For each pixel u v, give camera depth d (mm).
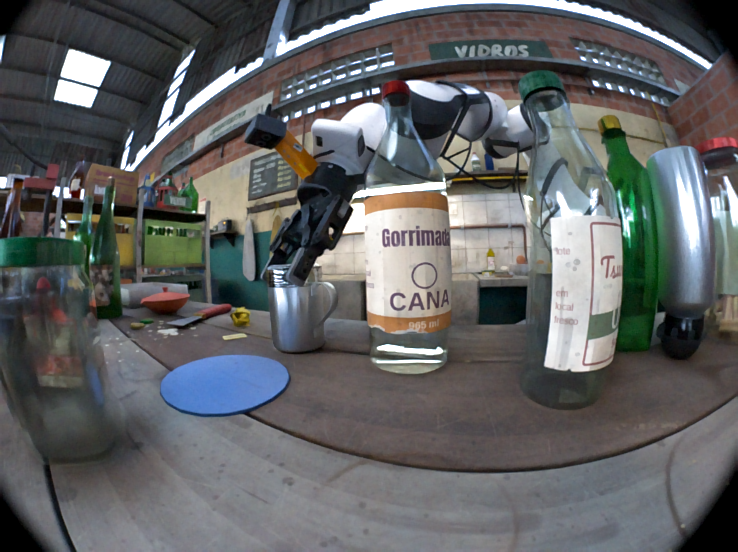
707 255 56
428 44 1880
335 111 2327
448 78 1857
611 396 98
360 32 2180
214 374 186
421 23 1887
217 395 151
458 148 1872
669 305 99
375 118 347
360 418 142
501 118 421
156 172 4156
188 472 72
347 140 272
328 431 127
